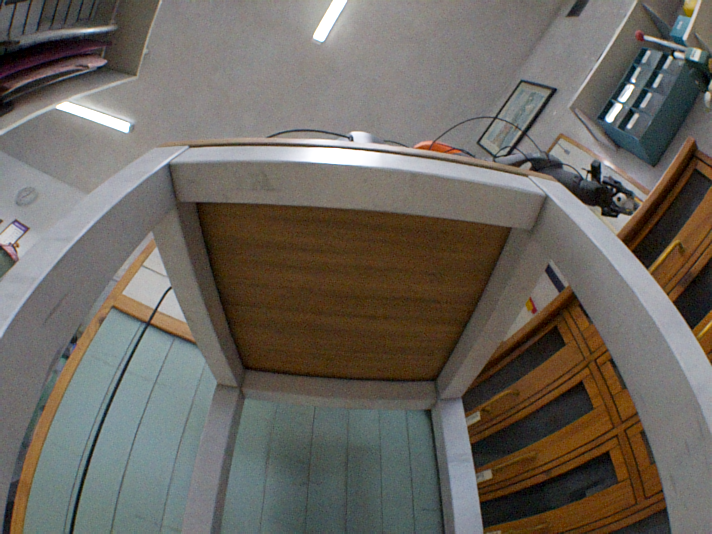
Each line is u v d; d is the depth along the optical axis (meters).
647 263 0.440
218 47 1.615
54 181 2.077
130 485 0.321
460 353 0.368
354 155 0.215
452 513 0.285
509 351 0.604
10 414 0.053
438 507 0.565
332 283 0.318
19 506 0.131
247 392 0.413
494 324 0.306
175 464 0.402
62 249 0.100
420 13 1.503
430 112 1.974
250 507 0.411
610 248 0.149
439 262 0.300
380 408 0.436
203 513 0.251
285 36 1.613
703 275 0.282
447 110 1.956
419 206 0.218
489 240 0.281
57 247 0.100
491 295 0.302
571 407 0.548
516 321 1.117
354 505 0.501
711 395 0.059
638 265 0.138
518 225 0.226
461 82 1.811
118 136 1.952
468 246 0.287
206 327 0.313
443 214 0.222
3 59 0.293
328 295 0.330
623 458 0.270
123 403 0.418
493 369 0.630
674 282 0.297
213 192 0.209
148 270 0.657
